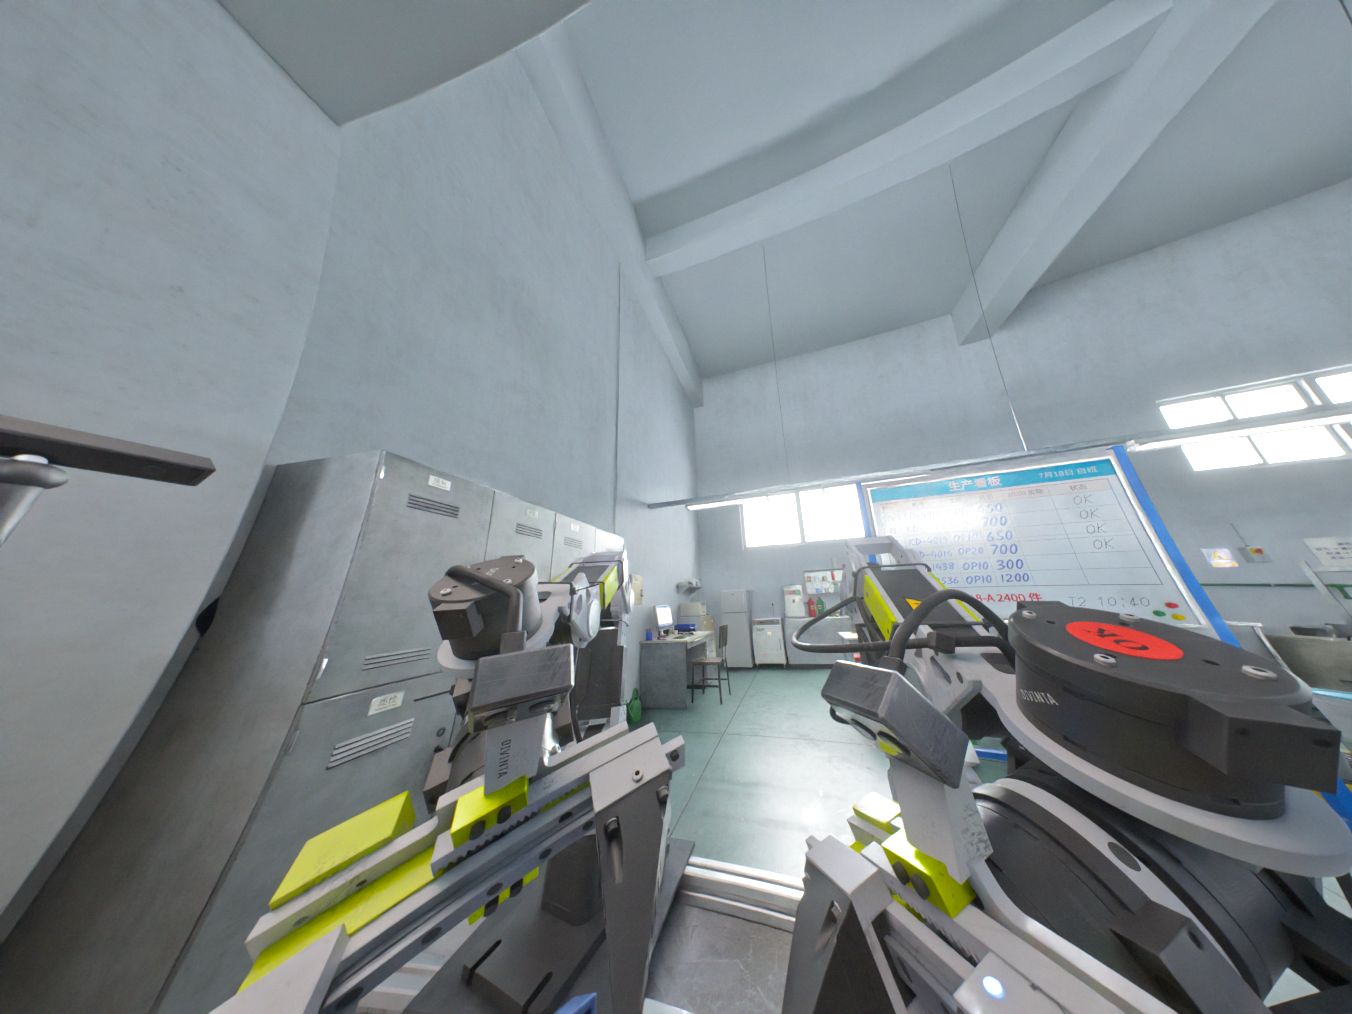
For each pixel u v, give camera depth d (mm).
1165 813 145
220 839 1013
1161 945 134
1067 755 163
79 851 1110
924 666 266
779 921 448
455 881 164
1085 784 157
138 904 1019
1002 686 200
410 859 172
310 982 141
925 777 156
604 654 524
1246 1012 132
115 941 1006
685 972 411
